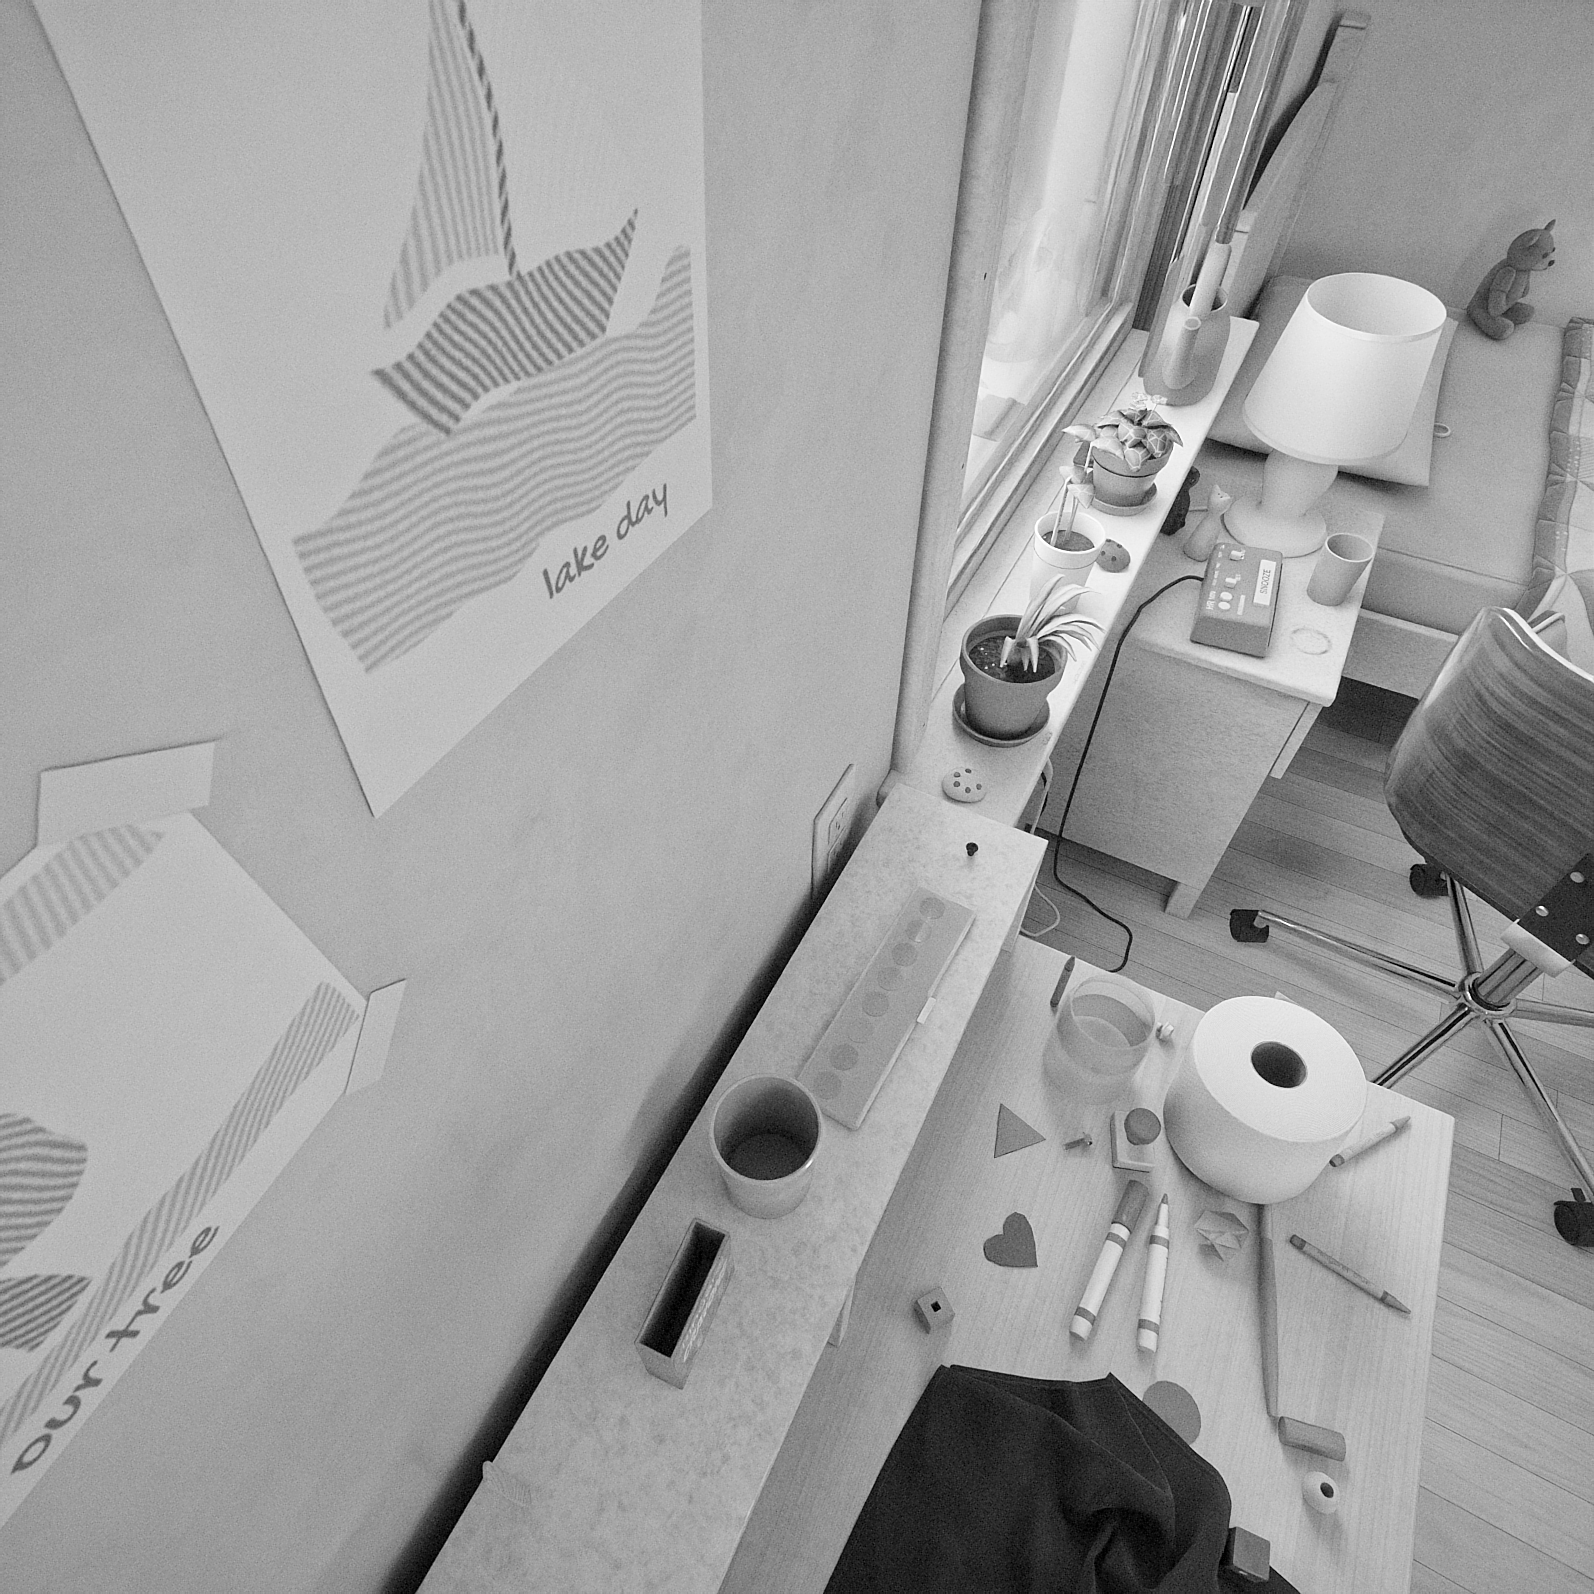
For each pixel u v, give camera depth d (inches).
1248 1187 33.23
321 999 13.69
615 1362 25.37
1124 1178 34.82
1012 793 38.95
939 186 22.83
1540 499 73.88
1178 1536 28.64
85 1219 11.51
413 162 10.32
